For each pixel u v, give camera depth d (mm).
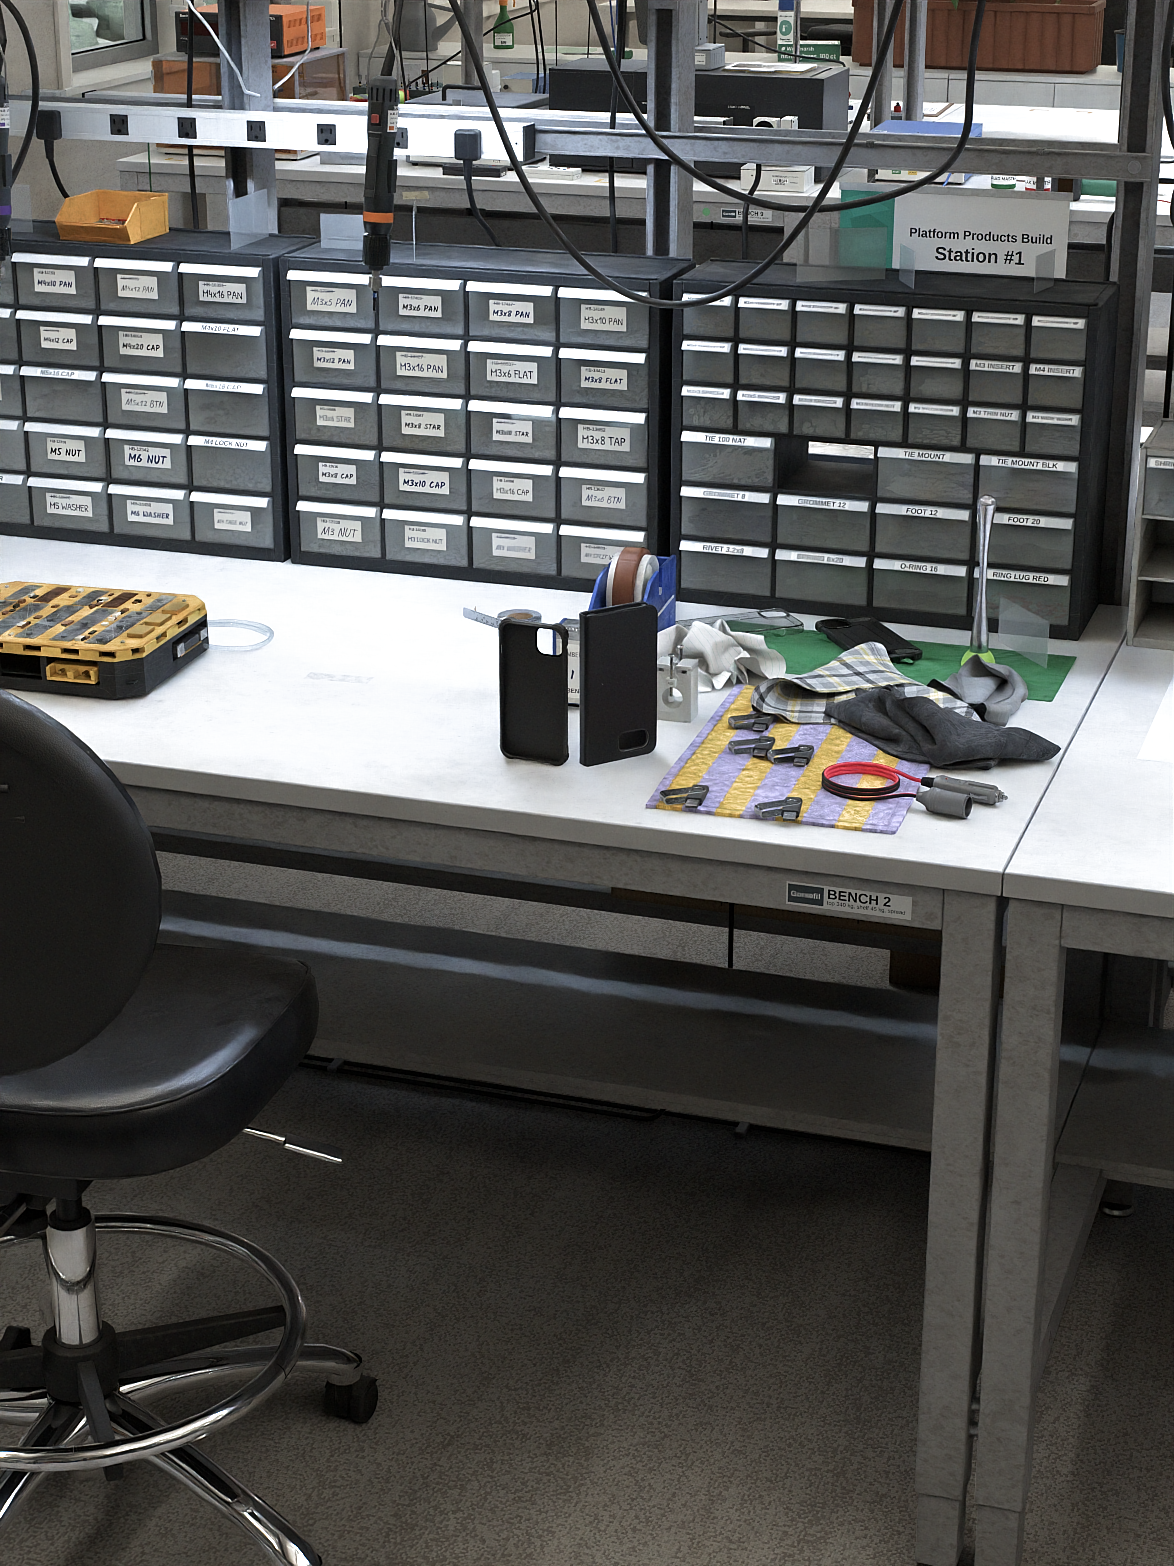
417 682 3124
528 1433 3164
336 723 2993
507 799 2778
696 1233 3589
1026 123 7726
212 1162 3769
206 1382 3022
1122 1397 3234
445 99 6898
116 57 9094
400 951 3731
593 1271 3500
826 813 2730
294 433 3511
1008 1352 2780
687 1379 3269
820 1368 3291
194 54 7079
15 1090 2634
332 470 3511
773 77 6609
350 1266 3511
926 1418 2838
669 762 2879
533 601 3419
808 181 6568
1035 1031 2651
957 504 3259
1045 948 2619
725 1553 2955
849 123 7693
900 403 3234
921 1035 3489
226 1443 3146
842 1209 3648
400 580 3505
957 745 2846
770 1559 2945
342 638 3277
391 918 4552
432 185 6782
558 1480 3079
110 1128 2601
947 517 3256
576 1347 3334
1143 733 2963
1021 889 2600
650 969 3676
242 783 2842
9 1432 3166
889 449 3257
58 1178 2683
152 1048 2725
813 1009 3560
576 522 3426
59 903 2462
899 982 4307
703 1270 3502
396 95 2928
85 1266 2882
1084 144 3300
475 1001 3583
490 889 4052
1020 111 7978
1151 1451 3131
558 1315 3402
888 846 2660
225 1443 3146
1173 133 2725
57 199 8500
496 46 10594
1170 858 2631
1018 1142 2697
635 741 2906
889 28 2726
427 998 3591
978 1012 2664
